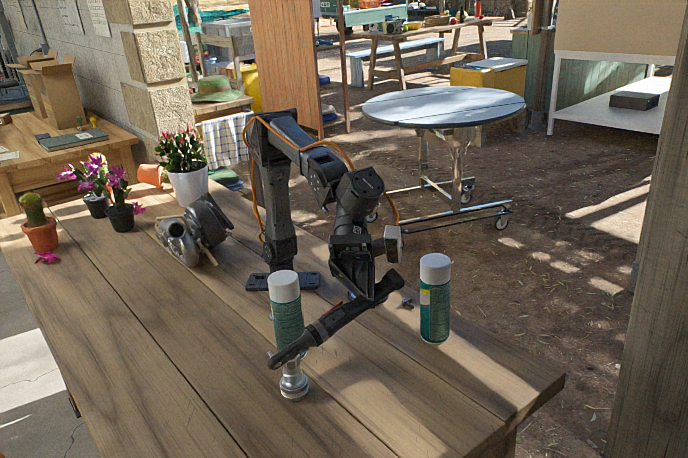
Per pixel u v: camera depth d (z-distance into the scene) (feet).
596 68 18.320
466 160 15.049
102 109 10.993
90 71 10.765
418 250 10.501
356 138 17.740
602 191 12.481
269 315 4.128
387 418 3.146
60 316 4.367
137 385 3.554
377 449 2.952
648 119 14.733
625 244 10.190
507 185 13.192
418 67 24.407
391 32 21.846
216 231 4.838
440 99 10.590
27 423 7.018
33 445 6.675
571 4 14.613
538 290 8.979
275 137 3.640
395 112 9.901
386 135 17.809
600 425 6.361
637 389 3.274
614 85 19.399
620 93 16.158
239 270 4.847
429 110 9.862
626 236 10.463
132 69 8.650
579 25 14.626
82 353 3.906
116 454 3.049
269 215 4.176
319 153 3.352
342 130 18.727
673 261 2.857
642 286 3.035
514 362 3.511
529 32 17.261
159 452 3.038
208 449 3.032
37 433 6.848
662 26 13.143
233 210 6.112
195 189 6.166
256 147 3.853
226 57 33.108
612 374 7.107
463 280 9.412
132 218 5.785
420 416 3.143
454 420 3.100
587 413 6.535
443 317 3.633
